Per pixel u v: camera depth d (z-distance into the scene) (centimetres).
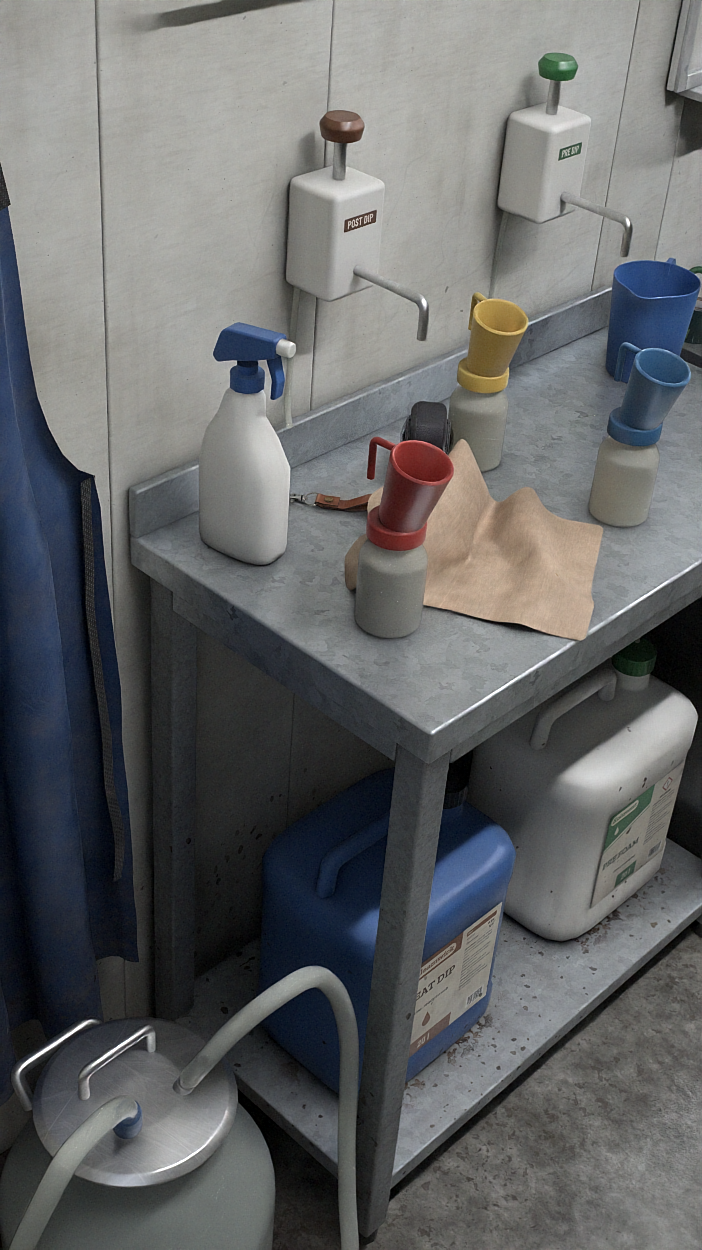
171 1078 167.0
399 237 182.4
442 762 155.1
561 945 232.0
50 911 178.0
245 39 151.5
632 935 234.5
